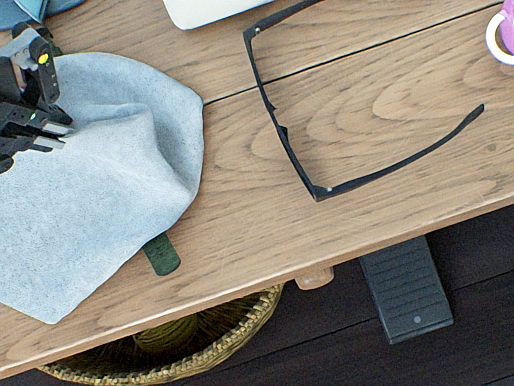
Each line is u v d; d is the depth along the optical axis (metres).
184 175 0.893
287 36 0.927
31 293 0.892
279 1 0.934
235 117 0.914
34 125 0.819
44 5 0.936
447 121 0.898
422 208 0.884
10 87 0.774
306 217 0.890
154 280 0.889
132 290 0.889
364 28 0.923
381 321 1.612
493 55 0.908
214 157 0.908
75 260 0.885
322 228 0.887
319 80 0.916
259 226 0.892
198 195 0.902
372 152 0.898
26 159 0.914
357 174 0.895
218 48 0.929
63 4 0.944
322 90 0.913
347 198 0.891
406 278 1.593
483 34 0.913
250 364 1.627
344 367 1.614
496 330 1.608
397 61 0.914
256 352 1.630
